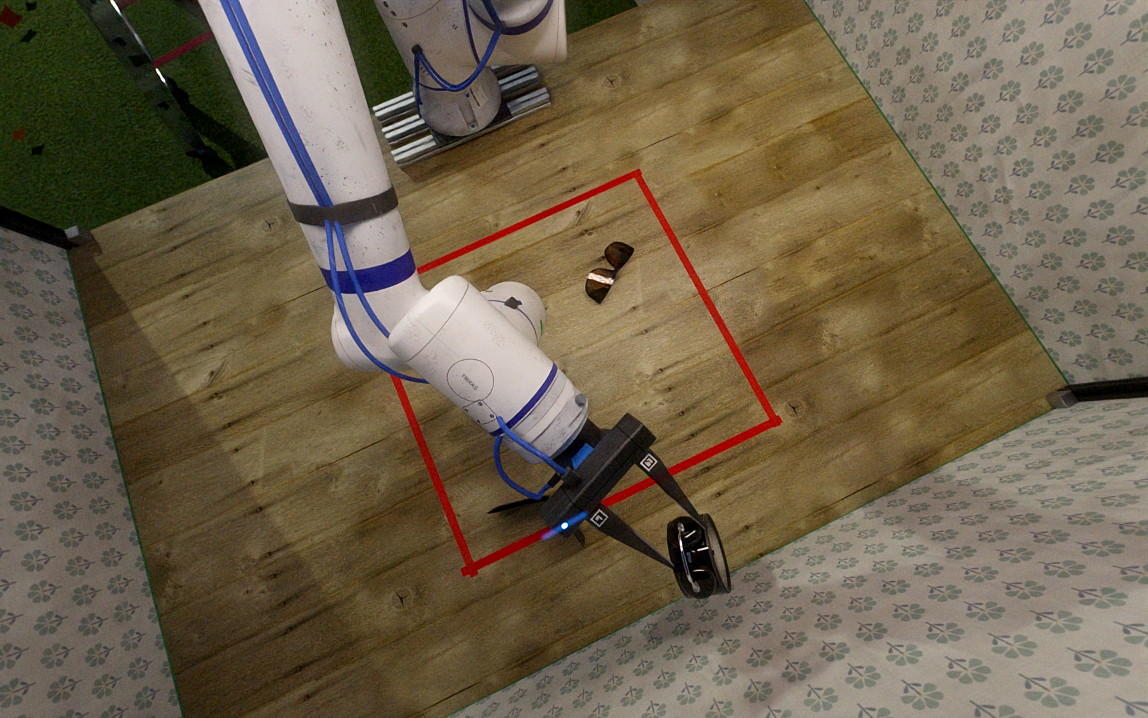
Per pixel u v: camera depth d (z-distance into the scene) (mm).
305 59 330
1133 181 655
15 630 630
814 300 906
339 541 835
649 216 949
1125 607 388
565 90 1012
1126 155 650
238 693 789
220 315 925
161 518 849
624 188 962
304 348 908
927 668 420
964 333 887
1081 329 801
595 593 809
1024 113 743
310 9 322
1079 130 687
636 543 478
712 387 876
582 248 938
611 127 992
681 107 998
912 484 818
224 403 889
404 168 982
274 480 858
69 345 874
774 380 877
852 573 629
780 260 924
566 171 973
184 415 886
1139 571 417
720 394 873
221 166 2005
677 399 873
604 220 949
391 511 843
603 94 1008
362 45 2115
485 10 655
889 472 839
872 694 420
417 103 857
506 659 791
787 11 1042
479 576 818
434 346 361
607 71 1020
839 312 901
